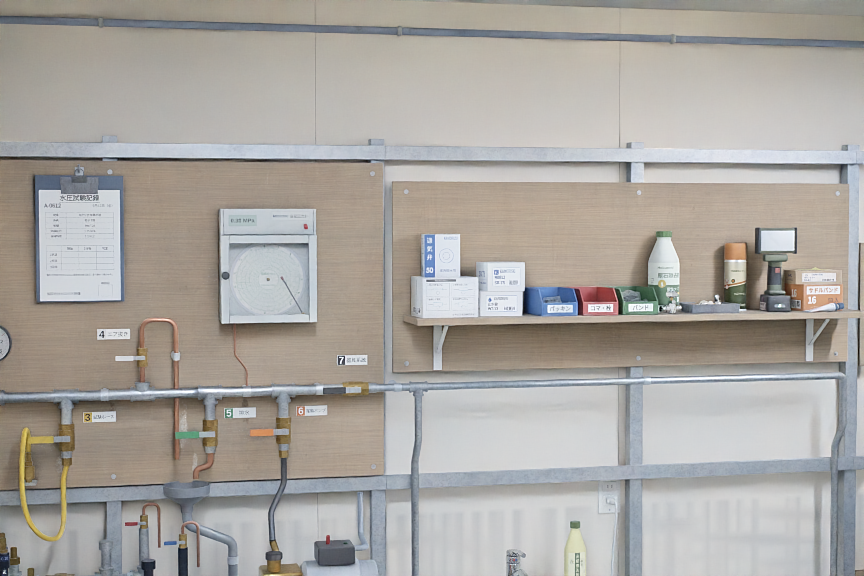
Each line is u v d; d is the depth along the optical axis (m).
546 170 4.106
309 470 3.916
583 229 4.077
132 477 3.813
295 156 3.885
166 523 3.912
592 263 4.087
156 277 3.805
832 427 4.336
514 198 4.029
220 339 3.849
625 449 4.187
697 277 4.159
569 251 4.071
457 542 4.094
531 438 4.130
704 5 4.099
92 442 3.786
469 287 3.852
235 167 3.838
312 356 3.905
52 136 3.804
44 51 3.791
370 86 3.985
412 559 3.984
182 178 3.809
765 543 4.304
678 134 4.189
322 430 3.920
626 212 4.103
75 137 3.817
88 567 3.871
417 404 3.914
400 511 4.054
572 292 3.934
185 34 3.869
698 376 4.095
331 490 3.945
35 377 3.748
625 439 4.186
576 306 3.901
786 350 4.230
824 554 4.348
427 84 4.020
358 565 3.723
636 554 4.167
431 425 4.063
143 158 3.858
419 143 4.022
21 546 3.830
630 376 4.141
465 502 4.094
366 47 3.978
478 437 4.095
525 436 4.125
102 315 3.779
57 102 3.803
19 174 3.718
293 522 3.988
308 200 3.885
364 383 3.877
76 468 3.780
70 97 3.810
